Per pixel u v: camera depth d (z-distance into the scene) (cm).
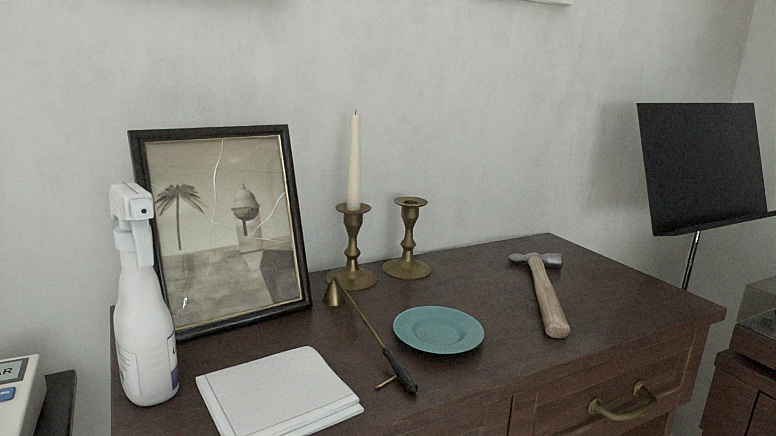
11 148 61.4
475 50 89.3
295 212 70.6
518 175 102.9
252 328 66.3
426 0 82.1
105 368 74.3
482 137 95.6
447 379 57.5
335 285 73.4
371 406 52.5
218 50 69.3
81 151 65.0
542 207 108.9
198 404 51.7
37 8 58.8
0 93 59.4
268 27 71.6
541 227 110.6
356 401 51.9
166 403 51.6
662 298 80.4
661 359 75.5
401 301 75.5
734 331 94.8
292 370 56.4
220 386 53.0
